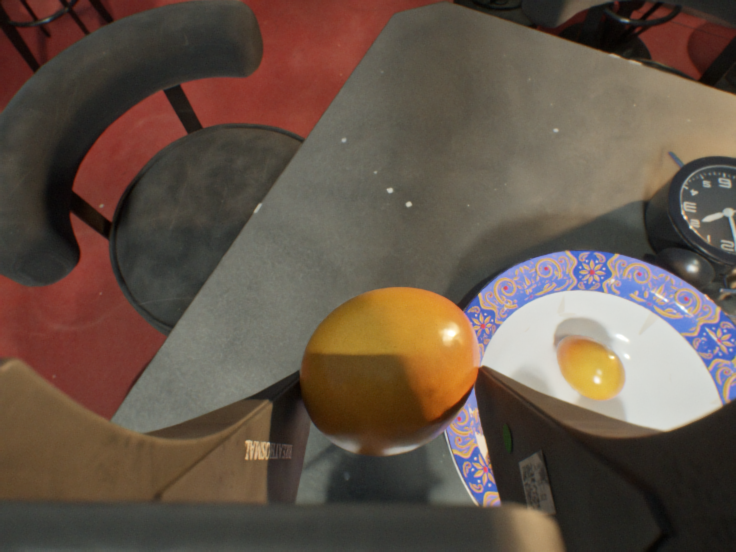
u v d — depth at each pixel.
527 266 0.383
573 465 0.073
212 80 1.920
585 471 0.069
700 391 0.365
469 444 0.332
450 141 0.509
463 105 0.528
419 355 0.111
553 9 0.704
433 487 0.374
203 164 0.791
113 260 0.739
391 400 0.108
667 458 0.050
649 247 0.451
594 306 0.399
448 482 0.375
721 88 1.722
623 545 0.059
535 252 0.453
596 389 0.359
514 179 0.487
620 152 0.496
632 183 0.480
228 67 0.693
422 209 0.476
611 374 0.355
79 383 1.439
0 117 0.586
